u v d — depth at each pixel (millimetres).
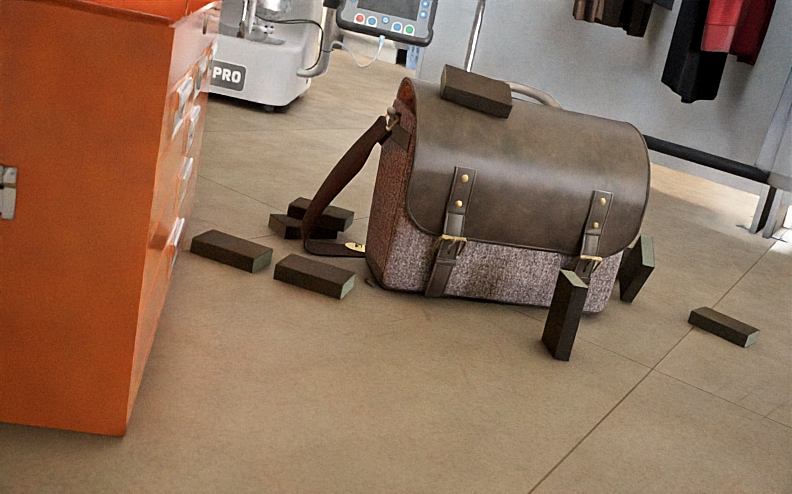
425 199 1086
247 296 1018
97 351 644
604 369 1047
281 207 1440
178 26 599
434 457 749
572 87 2490
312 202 1233
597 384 995
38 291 623
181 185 889
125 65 586
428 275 1145
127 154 604
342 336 965
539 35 2530
